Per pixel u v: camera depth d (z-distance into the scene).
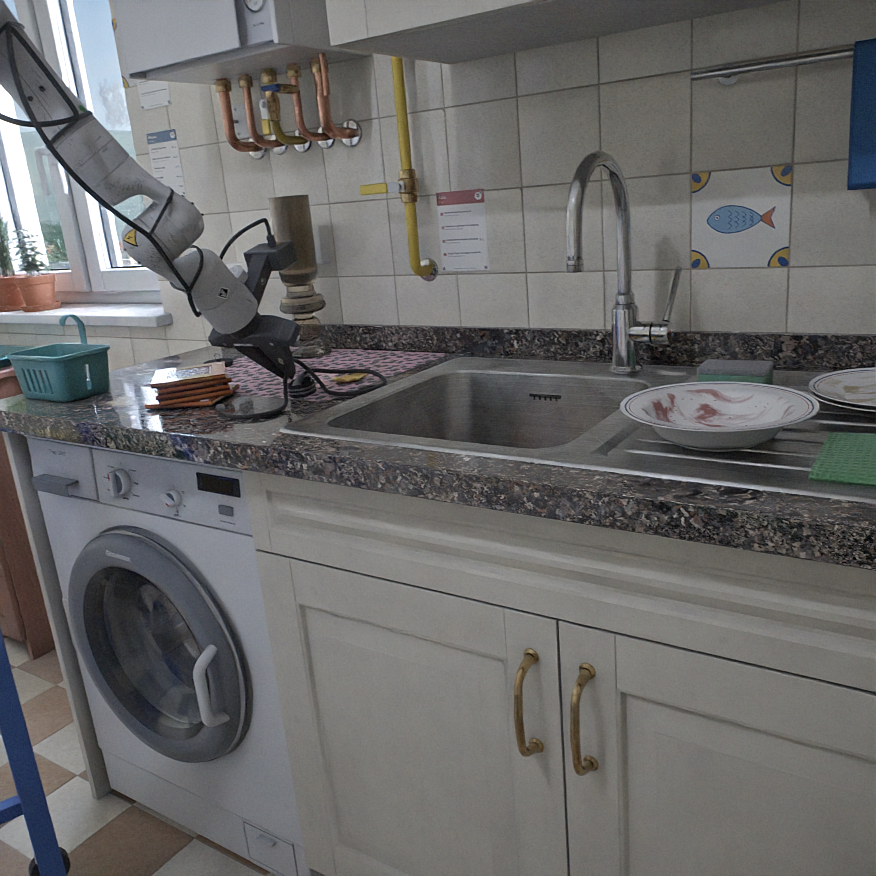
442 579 1.034
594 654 0.938
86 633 1.556
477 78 1.433
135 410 1.352
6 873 1.596
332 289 1.752
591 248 1.408
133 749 1.666
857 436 0.902
